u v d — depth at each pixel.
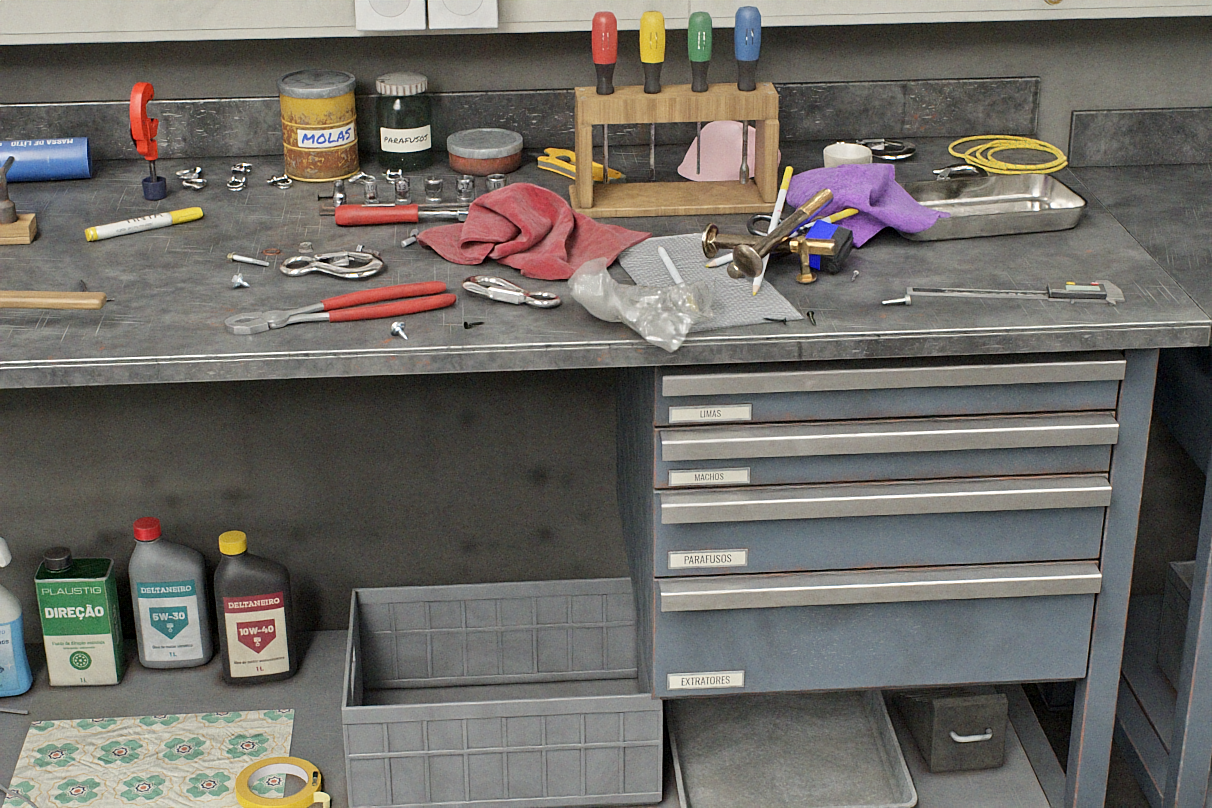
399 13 2.372
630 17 2.440
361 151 2.658
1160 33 2.685
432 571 2.950
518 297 2.139
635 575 2.513
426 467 2.877
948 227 2.314
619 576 2.977
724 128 2.525
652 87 2.384
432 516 2.911
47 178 2.545
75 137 2.551
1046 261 2.261
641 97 2.375
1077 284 2.159
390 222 2.385
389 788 2.480
